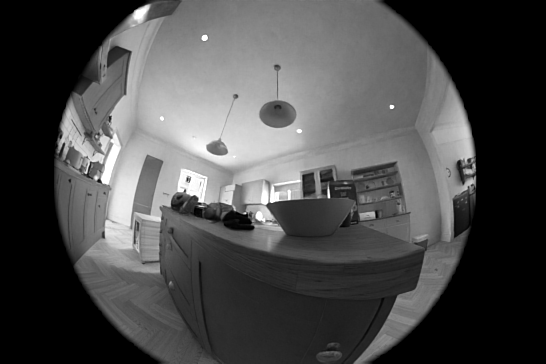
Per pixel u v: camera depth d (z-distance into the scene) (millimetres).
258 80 1524
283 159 3862
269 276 102
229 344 101
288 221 247
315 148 3163
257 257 119
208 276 233
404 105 1024
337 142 2772
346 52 785
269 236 243
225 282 183
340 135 2509
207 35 704
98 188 501
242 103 1988
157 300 381
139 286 390
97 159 674
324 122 2234
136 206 1955
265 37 836
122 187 1829
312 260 85
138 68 670
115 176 1645
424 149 1105
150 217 1316
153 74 986
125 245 889
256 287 143
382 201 1763
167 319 243
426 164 1053
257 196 3724
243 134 2881
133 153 2193
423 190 1064
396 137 1760
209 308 193
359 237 155
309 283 77
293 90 1652
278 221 281
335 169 2586
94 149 515
